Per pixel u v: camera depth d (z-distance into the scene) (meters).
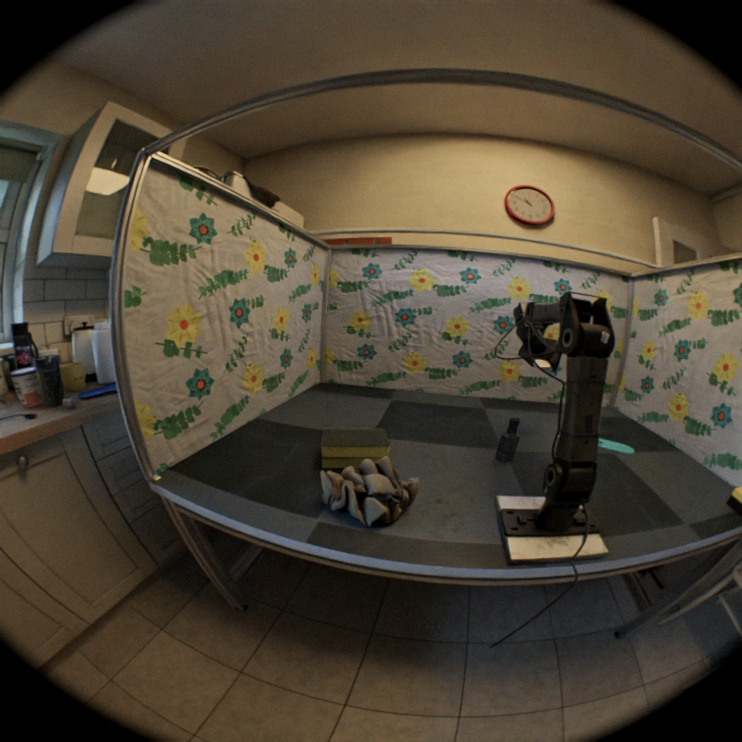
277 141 1.219
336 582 0.821
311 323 1.197
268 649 0.447
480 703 0.225
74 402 0.470
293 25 0.282
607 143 0.768
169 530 0.706
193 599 0.585
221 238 0.577
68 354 0.717
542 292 1.067
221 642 0.428
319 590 0.768
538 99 0.627
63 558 0.282
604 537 0.312
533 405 1.119
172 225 0.423
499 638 0.497
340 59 0.525
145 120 0.465
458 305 1.167
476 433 0.822
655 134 0.498
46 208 0.421
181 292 0.502
